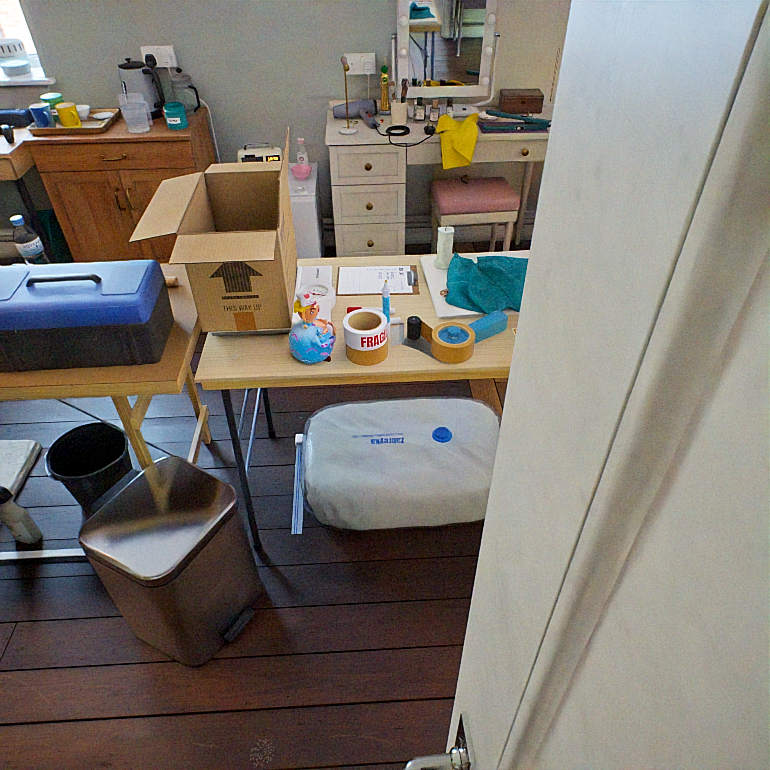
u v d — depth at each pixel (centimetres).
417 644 165.5
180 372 141.6
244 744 147.0
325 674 159.6
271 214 162.5
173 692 156.5
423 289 167.5
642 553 20.4
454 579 180.6
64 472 197.2
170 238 289.8
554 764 32.0
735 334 14.8
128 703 154.5
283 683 157.9
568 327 23.0
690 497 17.3
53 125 261.2
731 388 15.1
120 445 204.1
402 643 165.8
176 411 238.4
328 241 339.1
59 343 136.5
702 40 13.6
